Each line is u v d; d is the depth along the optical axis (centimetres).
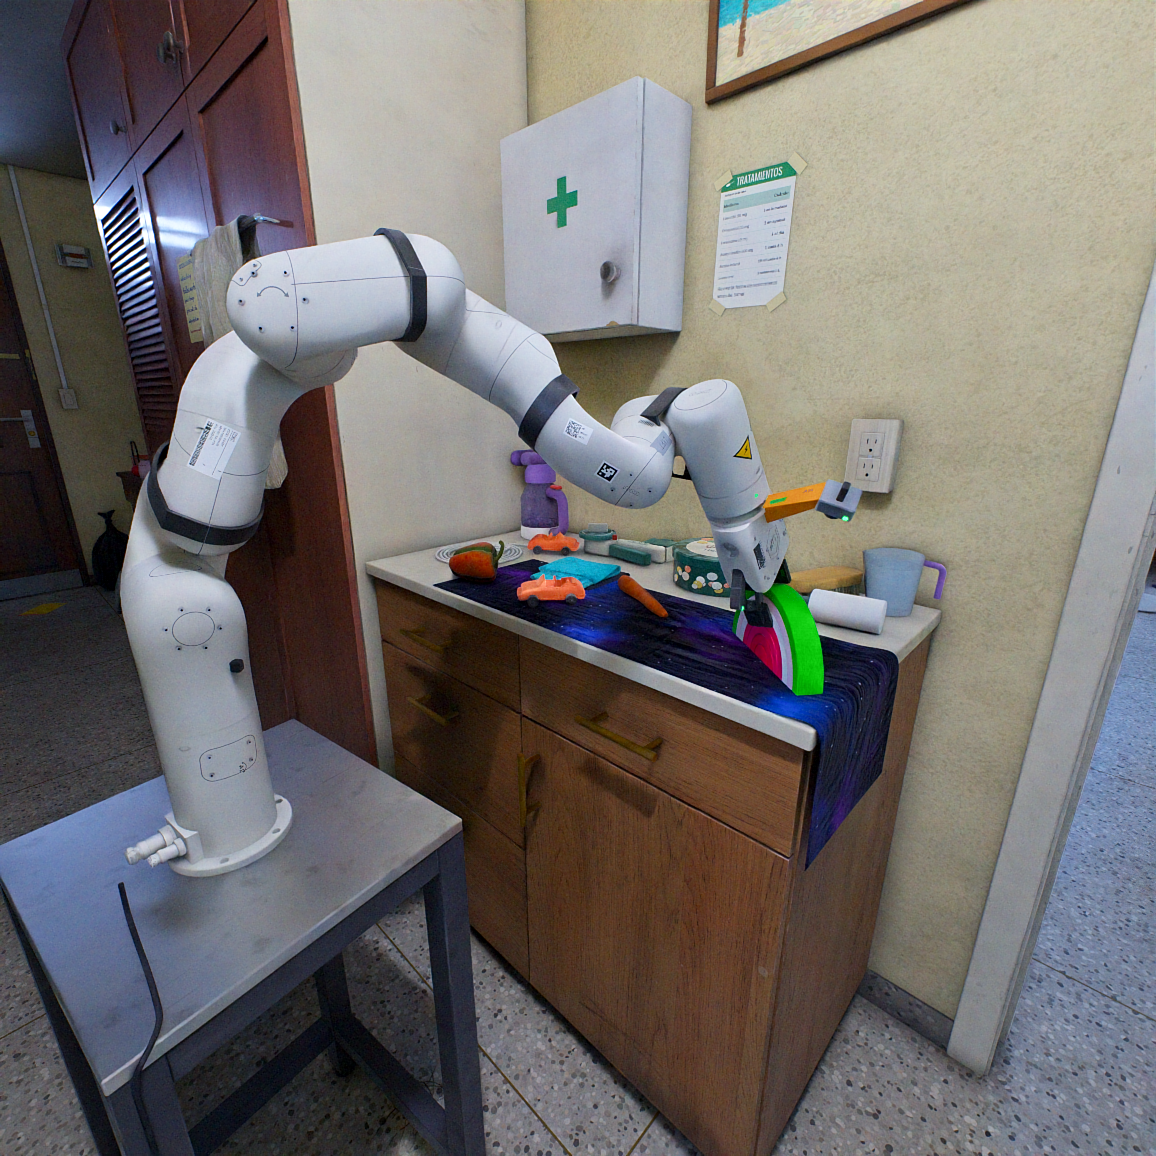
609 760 86.2
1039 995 122.4
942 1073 108.4
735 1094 83.0
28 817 176.0
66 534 379.9
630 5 111.0
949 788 101.8
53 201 344.6
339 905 57.1
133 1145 45.0
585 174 107.5
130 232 182.9
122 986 49.3
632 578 103.7
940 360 89.3
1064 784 89.0
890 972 117.1
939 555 95.1
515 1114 102.5
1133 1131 99.8
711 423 57.0
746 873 72.9
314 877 60.4
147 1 134.8
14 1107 103.8
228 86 115.9
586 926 99.5
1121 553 78.9
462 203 125.8
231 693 59.0
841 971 101.8
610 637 85.2
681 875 81.0
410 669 124.1
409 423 127.6
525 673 95.9
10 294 339.7
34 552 370.6
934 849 105.8
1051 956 130.9
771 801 68.0
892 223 89.7
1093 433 79.1
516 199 120.4
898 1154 96.9
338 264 47.8
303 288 47.3
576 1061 110.6
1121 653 88.7
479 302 57.0
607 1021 101.4
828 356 100.2
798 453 107.4
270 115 106.9
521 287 124.8
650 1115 102.3
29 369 351.8
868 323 94.9
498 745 106.5
